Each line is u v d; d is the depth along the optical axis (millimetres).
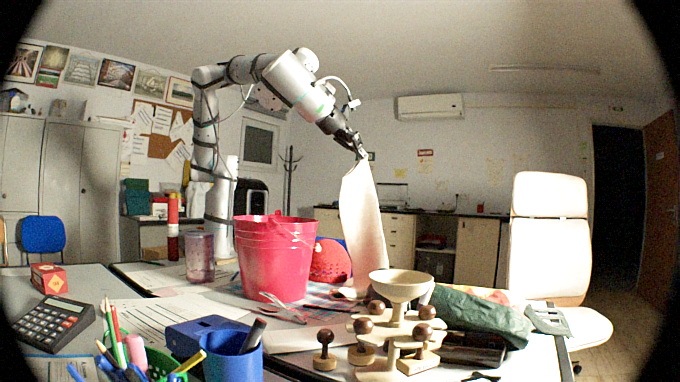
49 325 358
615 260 4283
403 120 4030
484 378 420
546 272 1449
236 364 323
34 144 1583
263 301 808
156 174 3116
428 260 3381
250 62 965
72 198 1952
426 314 471
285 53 752
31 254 1562
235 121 4084
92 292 641
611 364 1218
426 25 2193
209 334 376
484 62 2703
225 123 3939
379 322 470
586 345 984
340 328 660
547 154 3142
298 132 4998
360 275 953
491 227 2973
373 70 3275
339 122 848
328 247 1082
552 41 1962
